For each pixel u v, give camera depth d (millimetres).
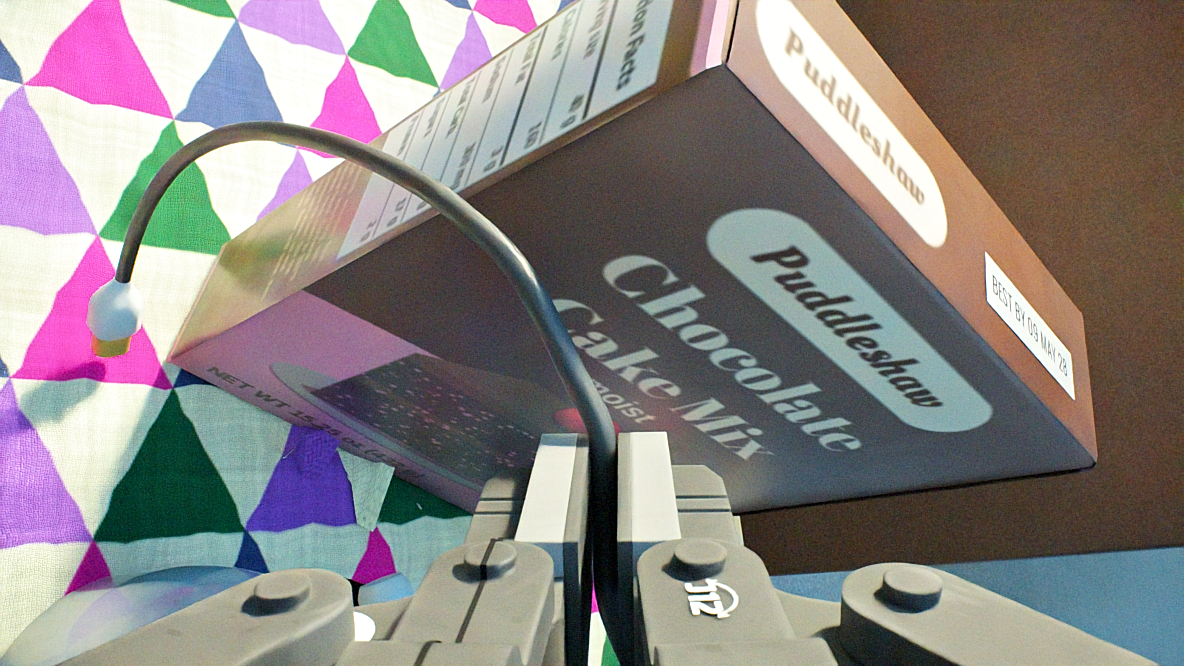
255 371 239
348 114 313
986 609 76
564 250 164
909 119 164
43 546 216
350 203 199
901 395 183
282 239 223
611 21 149
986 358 166
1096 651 70
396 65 334
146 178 257
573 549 94
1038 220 546
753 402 197
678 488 116
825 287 157
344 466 276
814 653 62
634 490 106
